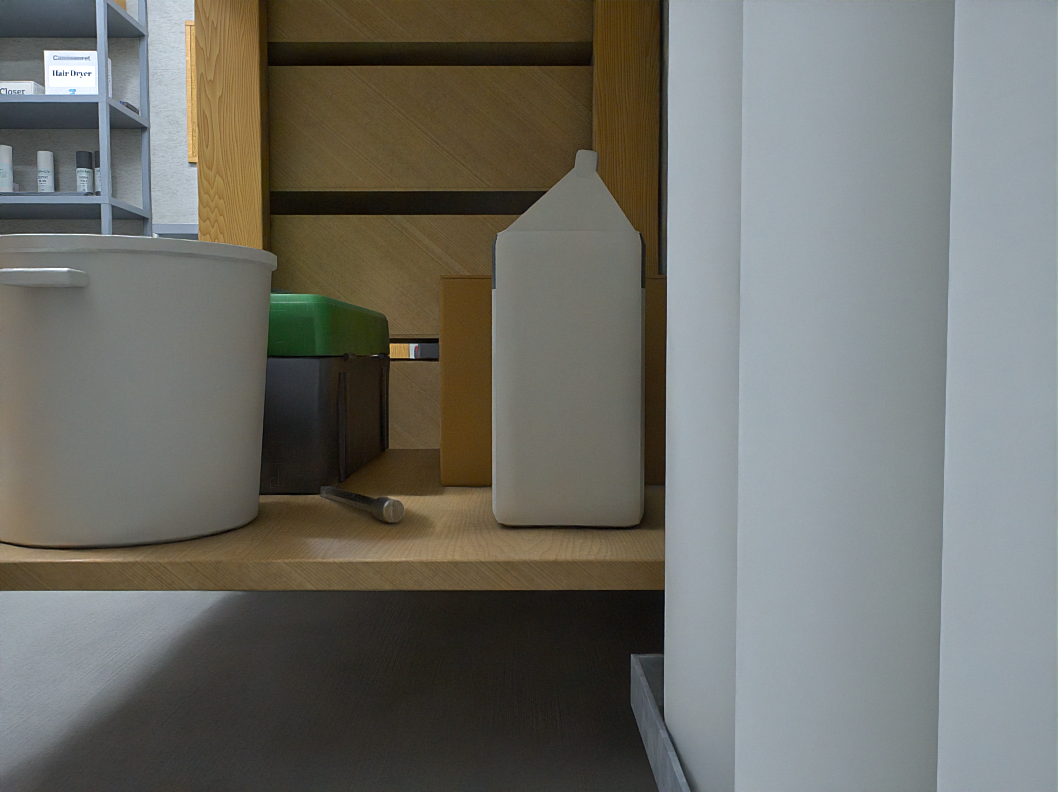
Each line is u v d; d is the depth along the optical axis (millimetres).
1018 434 111
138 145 4145
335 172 1262
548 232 655
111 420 593
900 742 200
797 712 219
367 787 624
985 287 118
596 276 651
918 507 195
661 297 876
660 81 1236
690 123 340
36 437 591
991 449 116
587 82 1257
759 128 230
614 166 1212
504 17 1252
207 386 626
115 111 3835
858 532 204
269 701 777
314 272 1269
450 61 1338
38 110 3818
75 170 4149
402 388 1278
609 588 573
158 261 594
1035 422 108
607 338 653
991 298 116
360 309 1001
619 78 1206
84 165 4036
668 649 367
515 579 572
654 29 1203
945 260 190
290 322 814
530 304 655
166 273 598
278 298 816
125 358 591
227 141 1208
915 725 198
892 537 199
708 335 334
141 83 4096
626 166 1212
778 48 220
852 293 203
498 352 661
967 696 123
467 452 876
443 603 1081
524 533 652
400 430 1281
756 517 234
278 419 819
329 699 782
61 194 3739
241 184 1211
